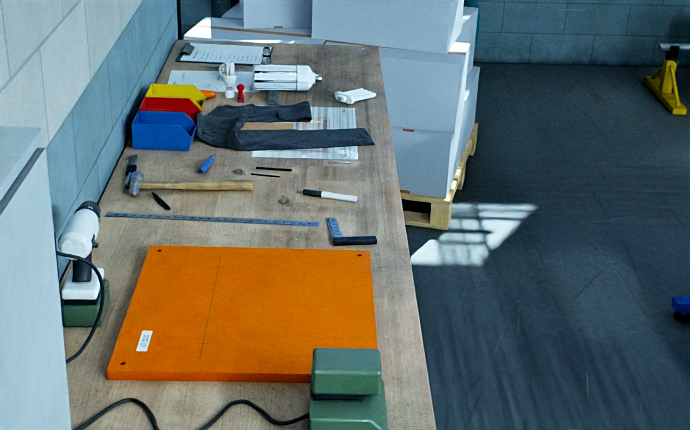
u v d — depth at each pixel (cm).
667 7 665.7
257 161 282.1
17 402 92.5
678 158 537.5
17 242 91.0
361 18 437.9
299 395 185.4
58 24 214.2
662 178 512.8
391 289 221.2
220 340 197.1
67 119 223.2
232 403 181.7
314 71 355.9
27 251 94.2
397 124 437.6
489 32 670.1
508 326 381.3
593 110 600.3
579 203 482.4
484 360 360.3
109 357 194.2
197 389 186.0
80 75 234.3
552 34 671.5
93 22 246.6
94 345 197.7
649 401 342.7
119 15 277.8
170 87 314.7
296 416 179.9
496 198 484.0
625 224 463.8
